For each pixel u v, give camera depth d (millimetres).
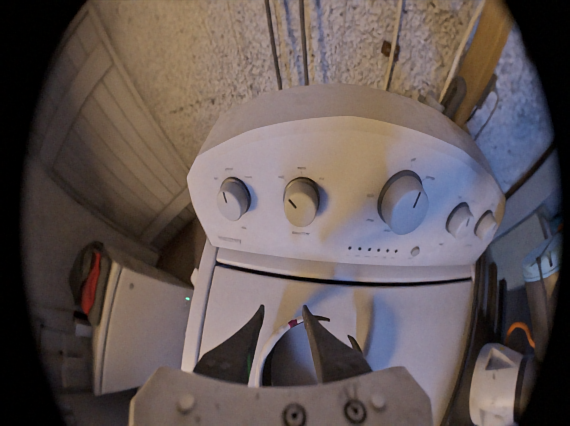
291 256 226
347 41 359
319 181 147
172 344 833
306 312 115
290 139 128
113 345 358
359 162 128
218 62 474
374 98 123
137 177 804
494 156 320
